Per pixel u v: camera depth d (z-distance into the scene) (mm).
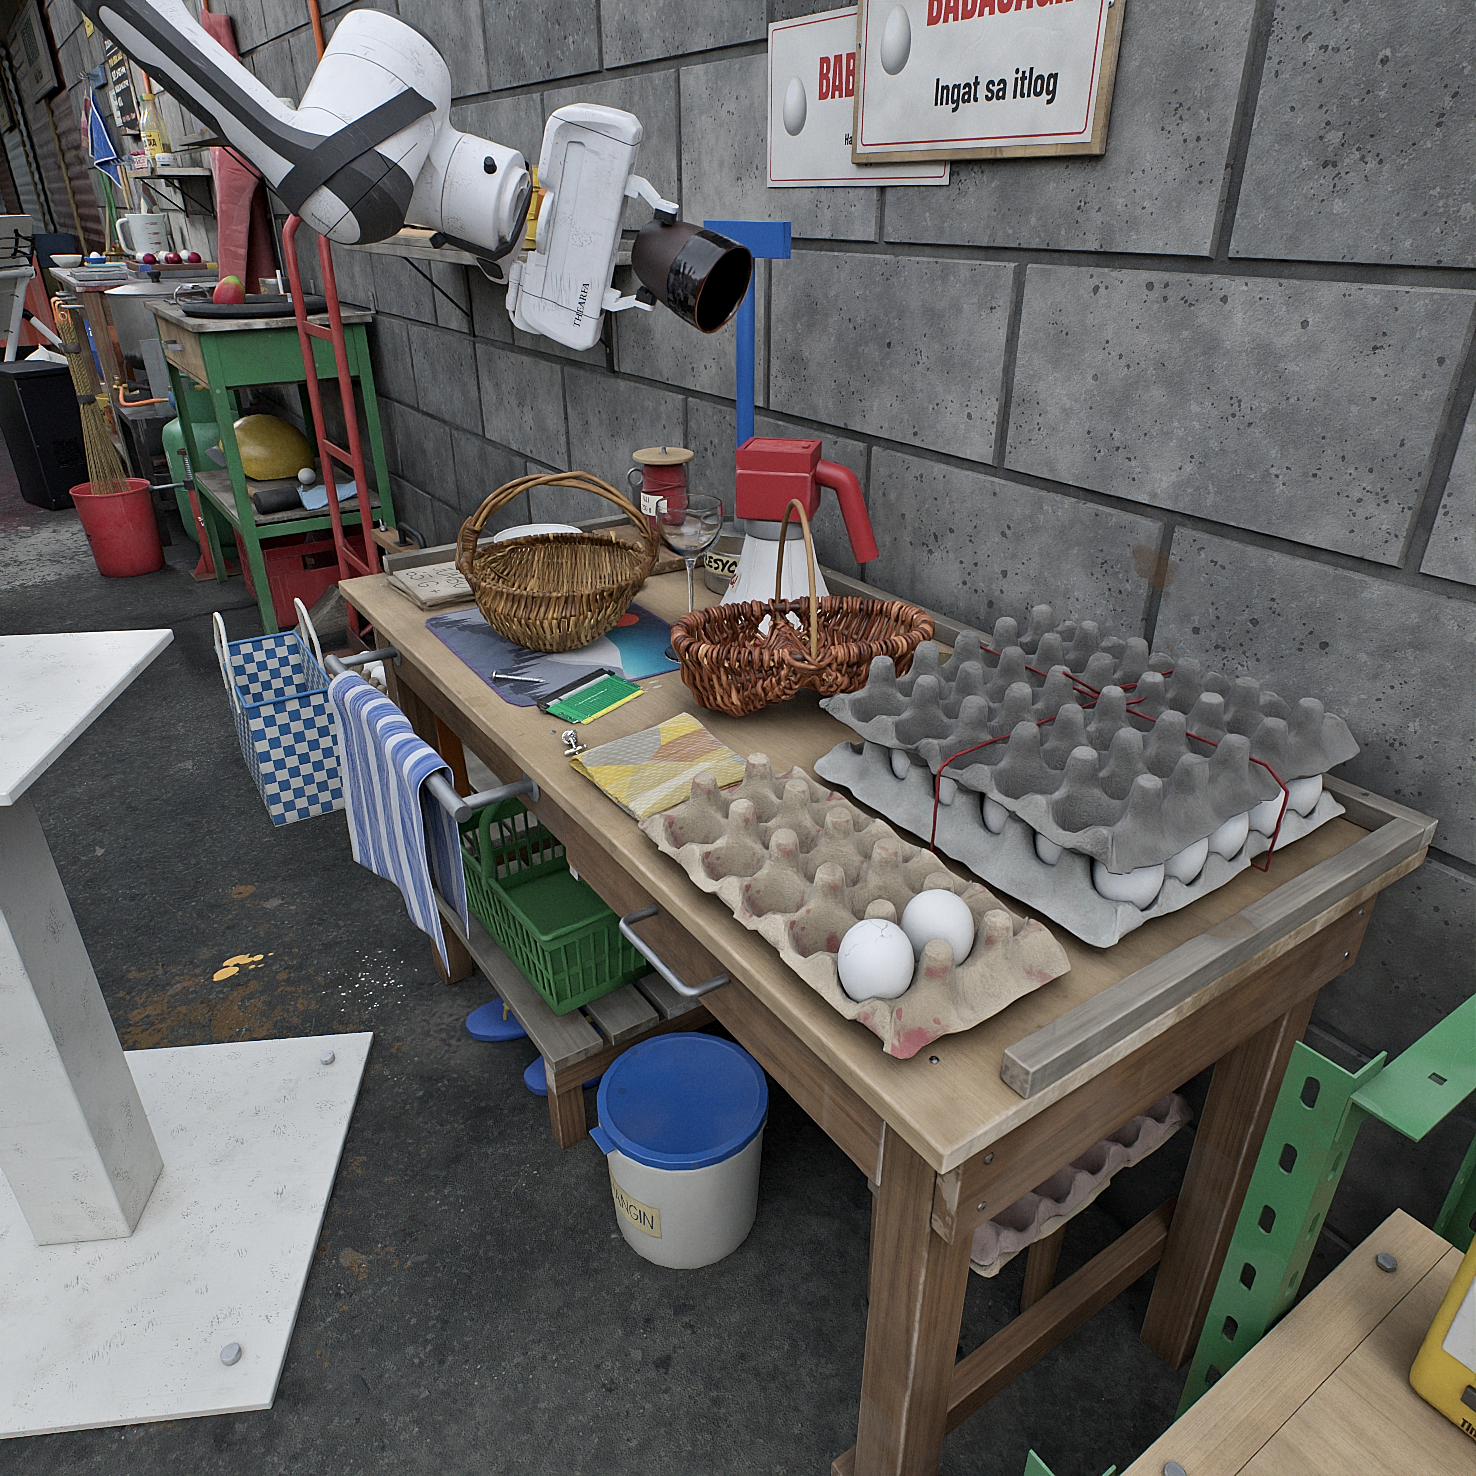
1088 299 920
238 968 1599
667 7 1299
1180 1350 1033
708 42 1253
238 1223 1188
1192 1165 957
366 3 2099
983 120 949
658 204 916
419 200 914
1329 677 830
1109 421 934
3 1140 1089
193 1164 1261
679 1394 1030
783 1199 1231
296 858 1867
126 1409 1006
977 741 751
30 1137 1091
